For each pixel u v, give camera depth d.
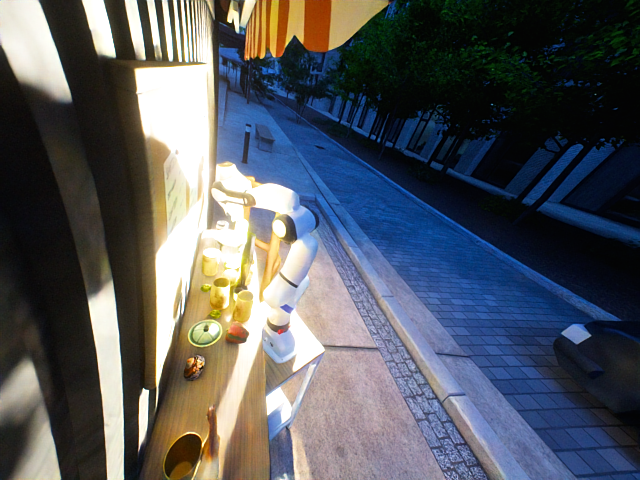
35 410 0.215
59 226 0.207
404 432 1.853
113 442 0.423
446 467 1.772
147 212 0.340
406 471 1.683
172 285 0.578
